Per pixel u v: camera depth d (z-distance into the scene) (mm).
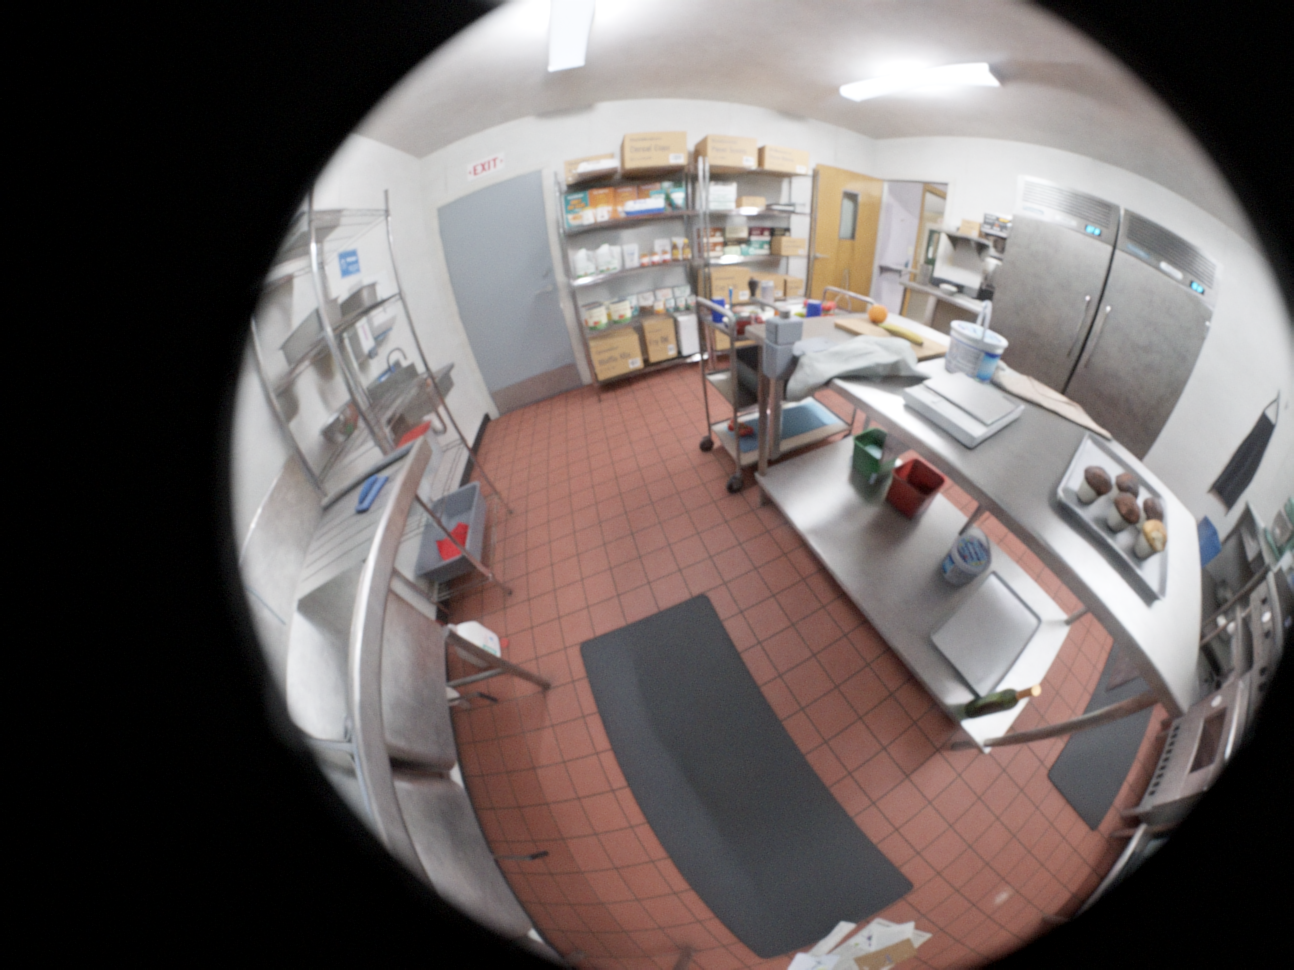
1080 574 320
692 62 772
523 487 1635
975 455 521
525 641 972
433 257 1106
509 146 917
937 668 813
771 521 1541
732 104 1487
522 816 413
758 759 764
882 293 3788
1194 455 905
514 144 930
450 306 1447
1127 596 273
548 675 891
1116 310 907
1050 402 725
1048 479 477
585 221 1516
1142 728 435
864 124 1784
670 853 463
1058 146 815
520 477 1699
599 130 1228
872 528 1248
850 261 3062
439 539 1042
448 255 1192
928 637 898
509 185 1160
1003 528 1502
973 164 1583
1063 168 948
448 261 1222
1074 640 953
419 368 1135
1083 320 1128
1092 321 1108
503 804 417
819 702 926
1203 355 642
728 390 1509
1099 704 663
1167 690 132
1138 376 923
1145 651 196
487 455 1857
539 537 1379
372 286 375
